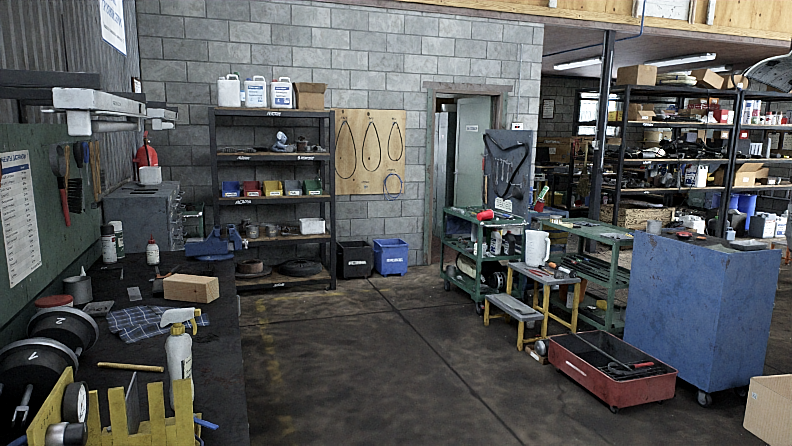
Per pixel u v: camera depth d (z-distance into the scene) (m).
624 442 2.698
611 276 3.654
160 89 4.860
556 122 11.877
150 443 1.073
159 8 4.739
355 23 5.330
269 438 2.678
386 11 5.415
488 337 4.030
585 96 12.062
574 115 7.674
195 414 1.276
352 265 5.448
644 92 7.740
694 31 6.766
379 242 5.816
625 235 3.797
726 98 8.553
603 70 6.477
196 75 4.938
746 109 7.448
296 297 4.890
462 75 5.820
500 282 4.558
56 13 2.346
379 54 5.470
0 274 1.542
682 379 3.400
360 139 5.556
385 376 3.368
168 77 4.863
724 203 7.582
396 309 4.615
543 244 4.100
